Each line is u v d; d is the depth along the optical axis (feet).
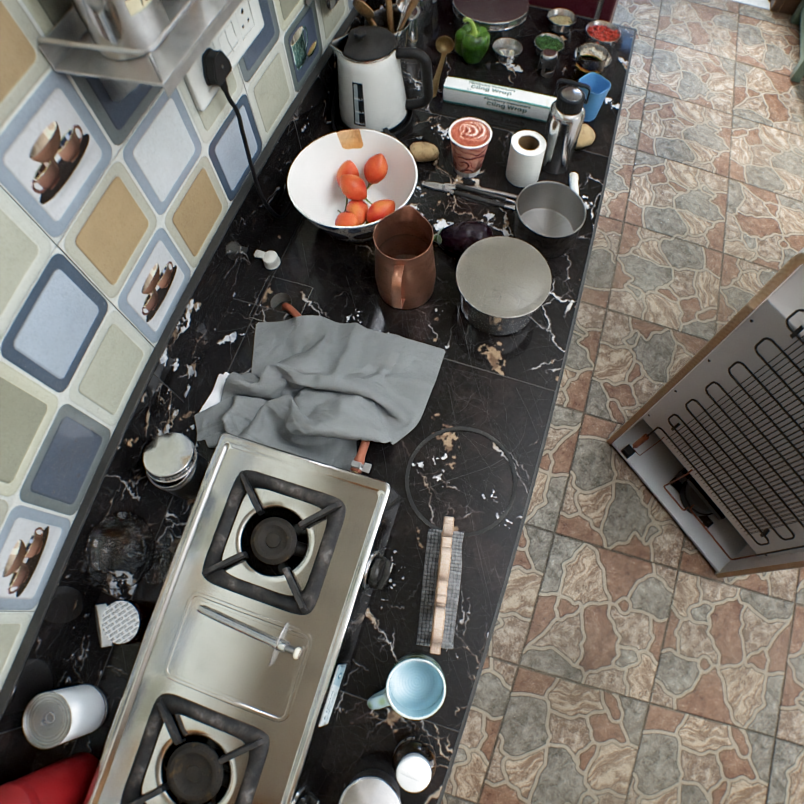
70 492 2.657
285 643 2.616
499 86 4.151
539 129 4.171
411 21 4.211
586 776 4.807
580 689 5.082
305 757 2.475
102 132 2.156
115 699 2.856
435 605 2.695
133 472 3.099
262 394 3.278
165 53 1.805
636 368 6.195
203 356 3.539
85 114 2.031
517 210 3.562
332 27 3.857
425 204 3.929
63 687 2.871
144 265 2.744
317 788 2.703
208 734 2.511
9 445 2.172
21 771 2.656
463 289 3.317
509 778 4.824
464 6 4.400
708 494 4.972
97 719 2.736
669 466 5.733
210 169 3.034
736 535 5.464
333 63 3.972
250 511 2.887
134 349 2.883
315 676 2.604
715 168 7.198
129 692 2.566
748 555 5.099
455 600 3.009
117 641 2.686
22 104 1.747
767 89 7.770
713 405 4.203
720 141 7.376
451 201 3.934
